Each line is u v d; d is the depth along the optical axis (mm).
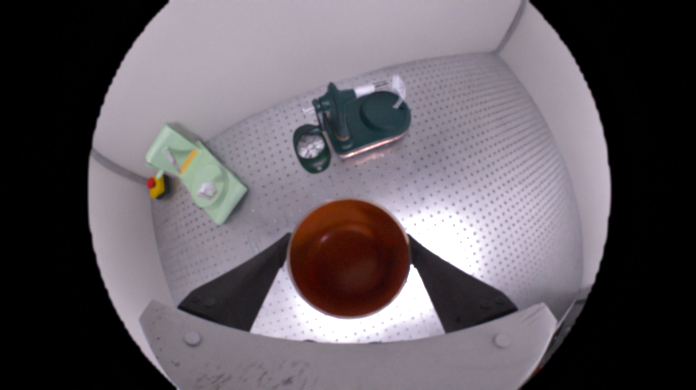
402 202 529
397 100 524
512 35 508
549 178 536
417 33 501
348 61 544
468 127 575
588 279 337
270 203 534
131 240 379
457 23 474
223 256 504
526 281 465
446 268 89
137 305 279
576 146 445
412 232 512
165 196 544
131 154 388
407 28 472
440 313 78
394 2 369
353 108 544
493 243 498
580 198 481
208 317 51
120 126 273
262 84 493
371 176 545
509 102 602
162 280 462
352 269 198
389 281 163
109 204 298
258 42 363
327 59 507
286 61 456
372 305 134
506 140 566
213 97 442
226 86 435
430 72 623
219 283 71
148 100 302
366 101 521
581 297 494
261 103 561
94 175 202
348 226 211
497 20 447
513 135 571
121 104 224
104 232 238
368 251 204
